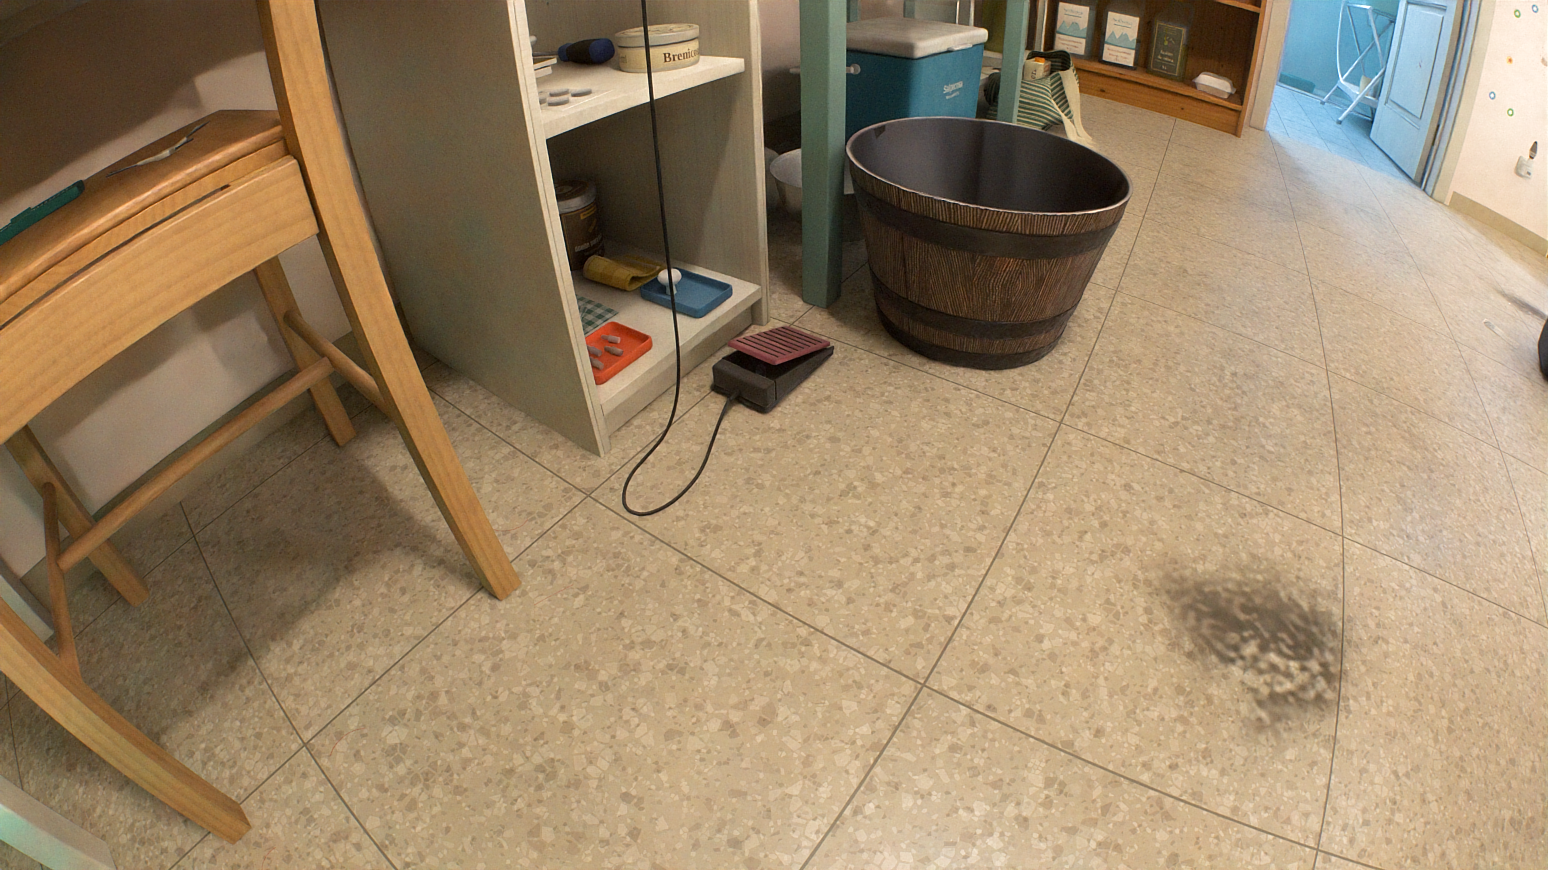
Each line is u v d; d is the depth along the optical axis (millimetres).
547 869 395
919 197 705
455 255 708
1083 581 591
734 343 810
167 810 362
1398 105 1997
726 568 626
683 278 926
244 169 318
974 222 690
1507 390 779
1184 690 485
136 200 261
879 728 492
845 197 1037
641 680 531
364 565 619
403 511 682
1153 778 427
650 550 644
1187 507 653
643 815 436
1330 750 404
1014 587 593
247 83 598
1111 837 394
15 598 423
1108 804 417
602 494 705
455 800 432
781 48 1487
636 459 747
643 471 731
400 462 746
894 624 570
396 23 541
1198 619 540
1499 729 349
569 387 702
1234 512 640
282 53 281
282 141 334
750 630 571
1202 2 1953
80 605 519
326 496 697
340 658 527
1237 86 2051
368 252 390
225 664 501
